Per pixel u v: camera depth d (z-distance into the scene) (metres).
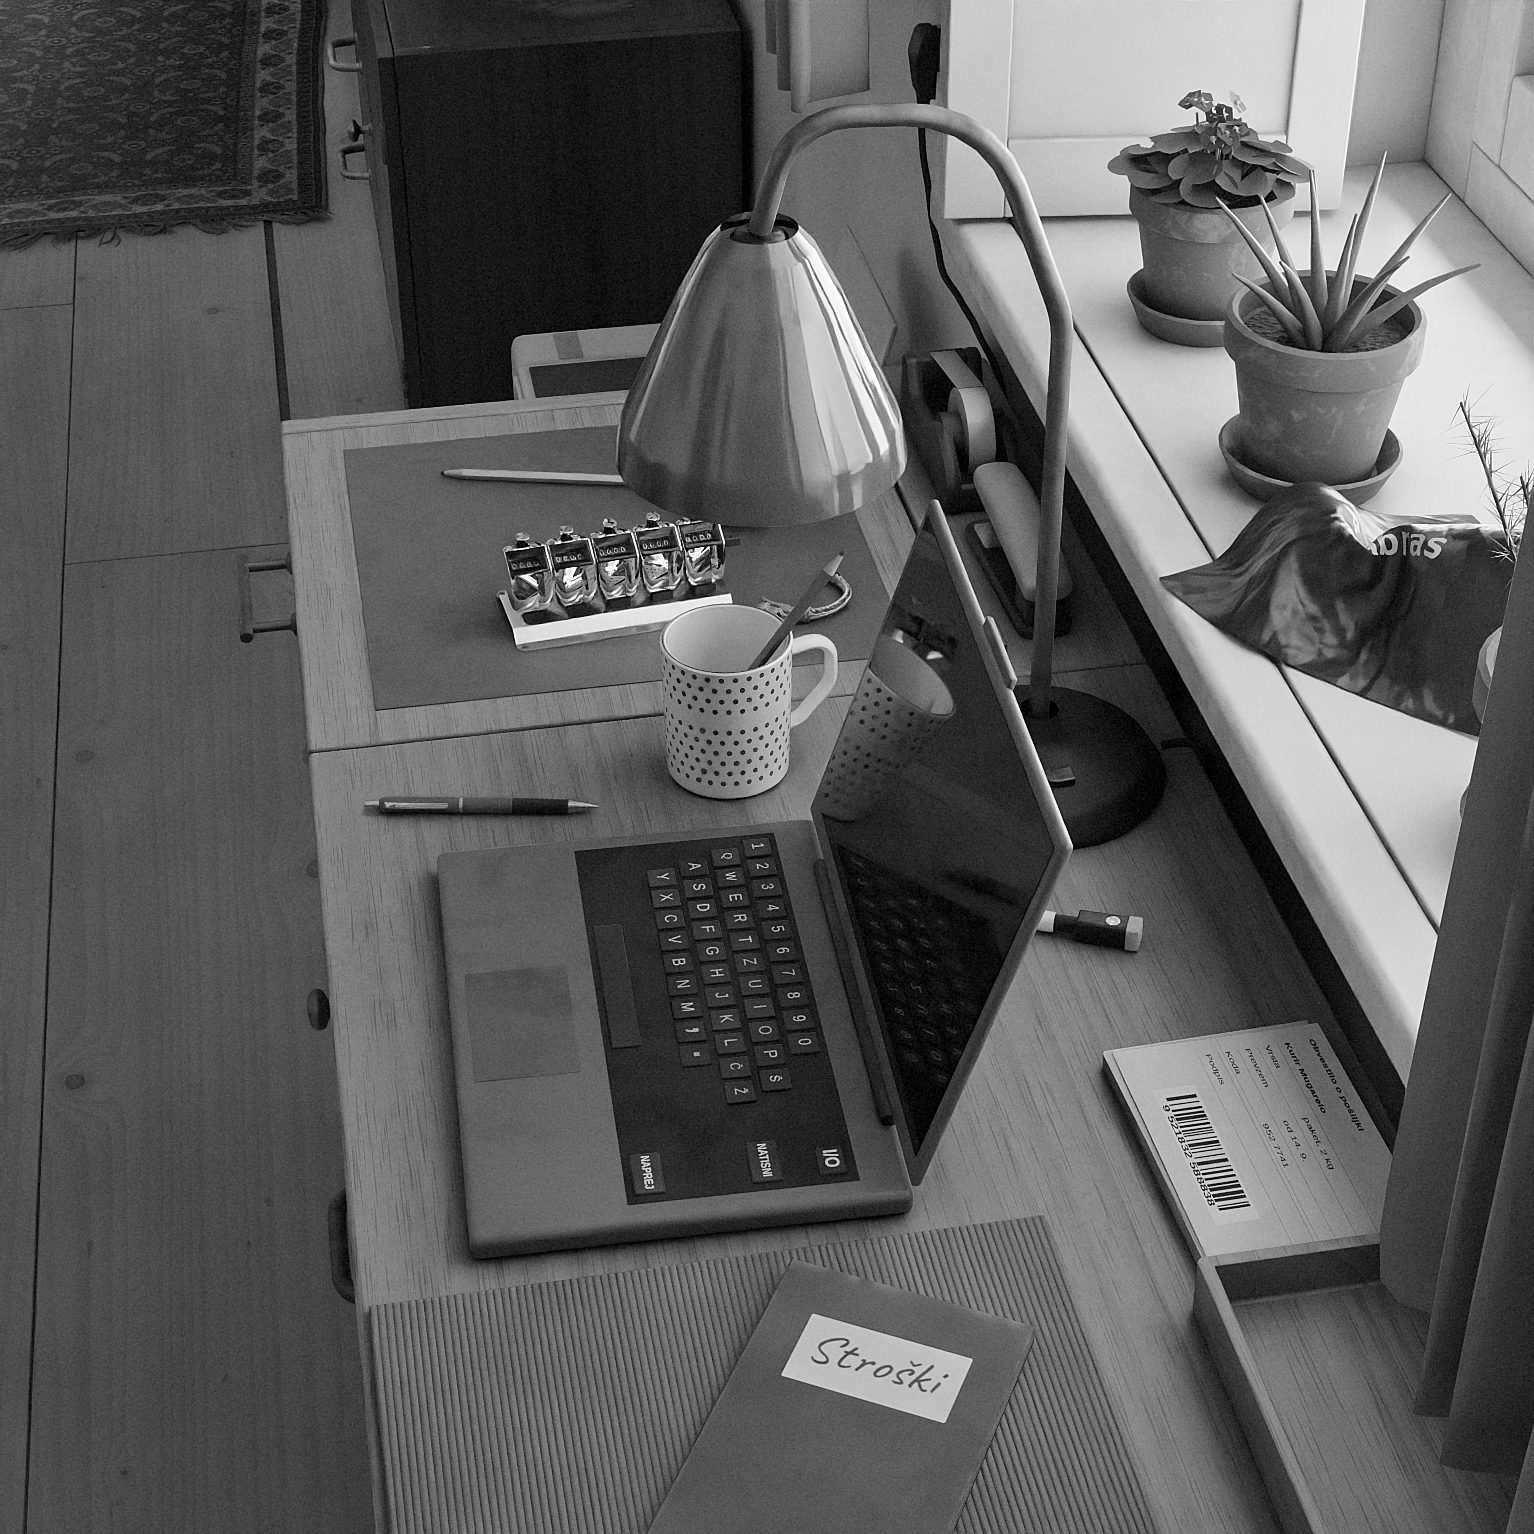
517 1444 1.301
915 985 1.451
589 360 2.526
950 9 1.971
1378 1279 1.376
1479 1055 1.022
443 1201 1.436
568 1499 1.274
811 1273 1.374
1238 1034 1.519
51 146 4.392
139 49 4.722
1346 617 1.606
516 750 1.761
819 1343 1.337
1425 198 2.103
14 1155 2.550
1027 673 1.830
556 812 1.702
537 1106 1.469
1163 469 1.775
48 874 2.889
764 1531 1.246
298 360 3.813
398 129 3.104
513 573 1.843
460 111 3.103
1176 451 1.791
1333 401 1.677
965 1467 1.275
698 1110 1.465
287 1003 2.720
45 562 3.389
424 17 3.146
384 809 1.704
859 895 1.557
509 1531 1.260
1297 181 1.855
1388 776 1.502
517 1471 1.288
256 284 4.004
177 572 3.369
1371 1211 1.408
